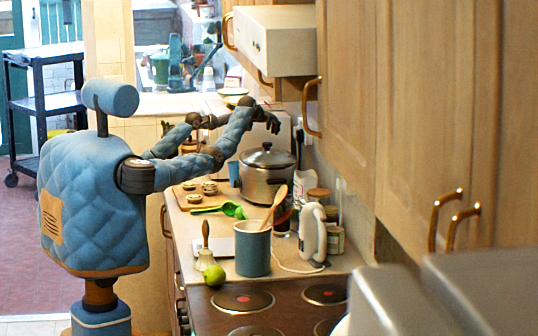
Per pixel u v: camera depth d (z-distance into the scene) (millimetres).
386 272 687
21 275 5577
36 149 8264
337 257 3005
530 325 563
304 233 2973
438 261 686
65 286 5366
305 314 2622
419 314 610
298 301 2714
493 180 1118
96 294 3275
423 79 1376
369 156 1726
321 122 2130
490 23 1082
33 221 6540
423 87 1380
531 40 965
